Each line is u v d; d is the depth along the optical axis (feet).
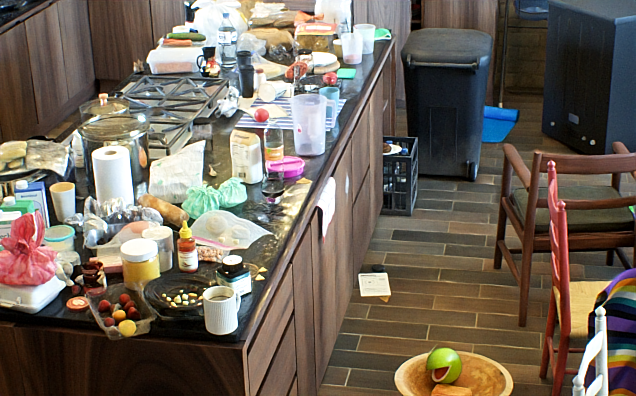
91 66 24.596
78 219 11.361
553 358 13.072
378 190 17.779
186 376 9.629
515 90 24.830
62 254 10.612
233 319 9.409
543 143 21.656
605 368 9.590
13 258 9.770
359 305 15.765
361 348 14.663
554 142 21.686
